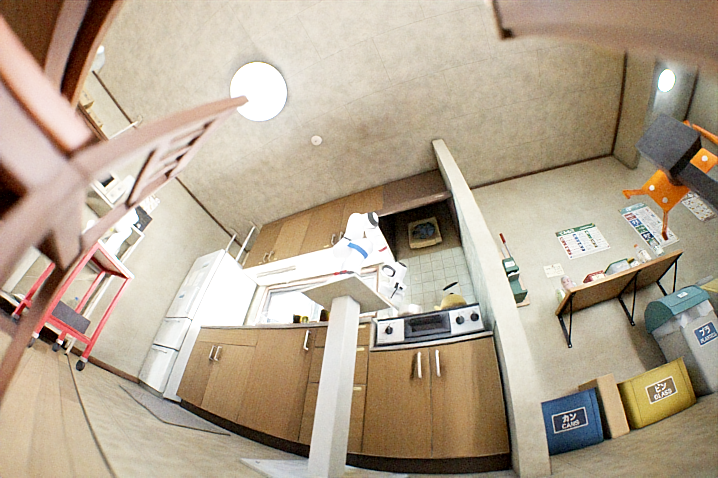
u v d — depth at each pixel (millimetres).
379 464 743
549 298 1289
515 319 782
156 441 428
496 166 2141
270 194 2677
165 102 1780
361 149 2191
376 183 2469
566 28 136
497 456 587
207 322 1972
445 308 1238
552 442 581
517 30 234
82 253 303
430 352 979
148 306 1874
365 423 855
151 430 502
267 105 1798
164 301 2073
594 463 318
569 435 561
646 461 181
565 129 1680
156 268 2077
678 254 659
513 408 571
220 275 2287
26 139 92
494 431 625
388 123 1972
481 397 742
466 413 724
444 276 1825
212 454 533
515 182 2144
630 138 1334
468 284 1678
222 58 1527
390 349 1067
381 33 1396
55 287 234
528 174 2112
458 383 826
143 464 260
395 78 1663
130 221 1334
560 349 1045
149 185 489
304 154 2269
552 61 1272
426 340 1062
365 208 2296
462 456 609
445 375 875
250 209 2876
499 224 1909
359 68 1625
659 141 360
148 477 223
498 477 475
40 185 107
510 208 1963
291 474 525
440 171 2216
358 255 1280
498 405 688
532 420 511
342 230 2209
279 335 1418
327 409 741
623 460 247
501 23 246
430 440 704
